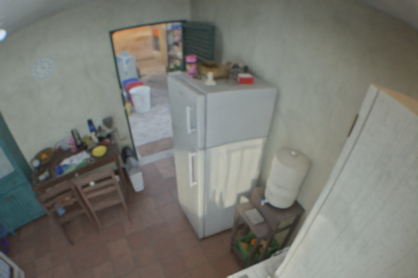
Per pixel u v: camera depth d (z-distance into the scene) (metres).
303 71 1.083
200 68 1.342
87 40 1.478
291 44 1.005
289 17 0.836
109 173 2.016
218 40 1.570
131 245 2.623
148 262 2.518
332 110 1.081
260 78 1.460
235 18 1.203
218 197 2.133
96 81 1.967
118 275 2.447
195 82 1.323
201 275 2.443
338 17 0.571
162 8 1.436
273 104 1.437
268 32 1.075
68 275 2.449
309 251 0.583
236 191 2.166
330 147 1.250
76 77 1.809
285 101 1.383
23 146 2.141
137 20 1.490
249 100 1.348
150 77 5.490
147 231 2.712
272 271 1.436
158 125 3.901
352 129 0.311
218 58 1.746
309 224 0.543
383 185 0.307
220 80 1.349
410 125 0.206
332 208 0.447
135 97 4.181
